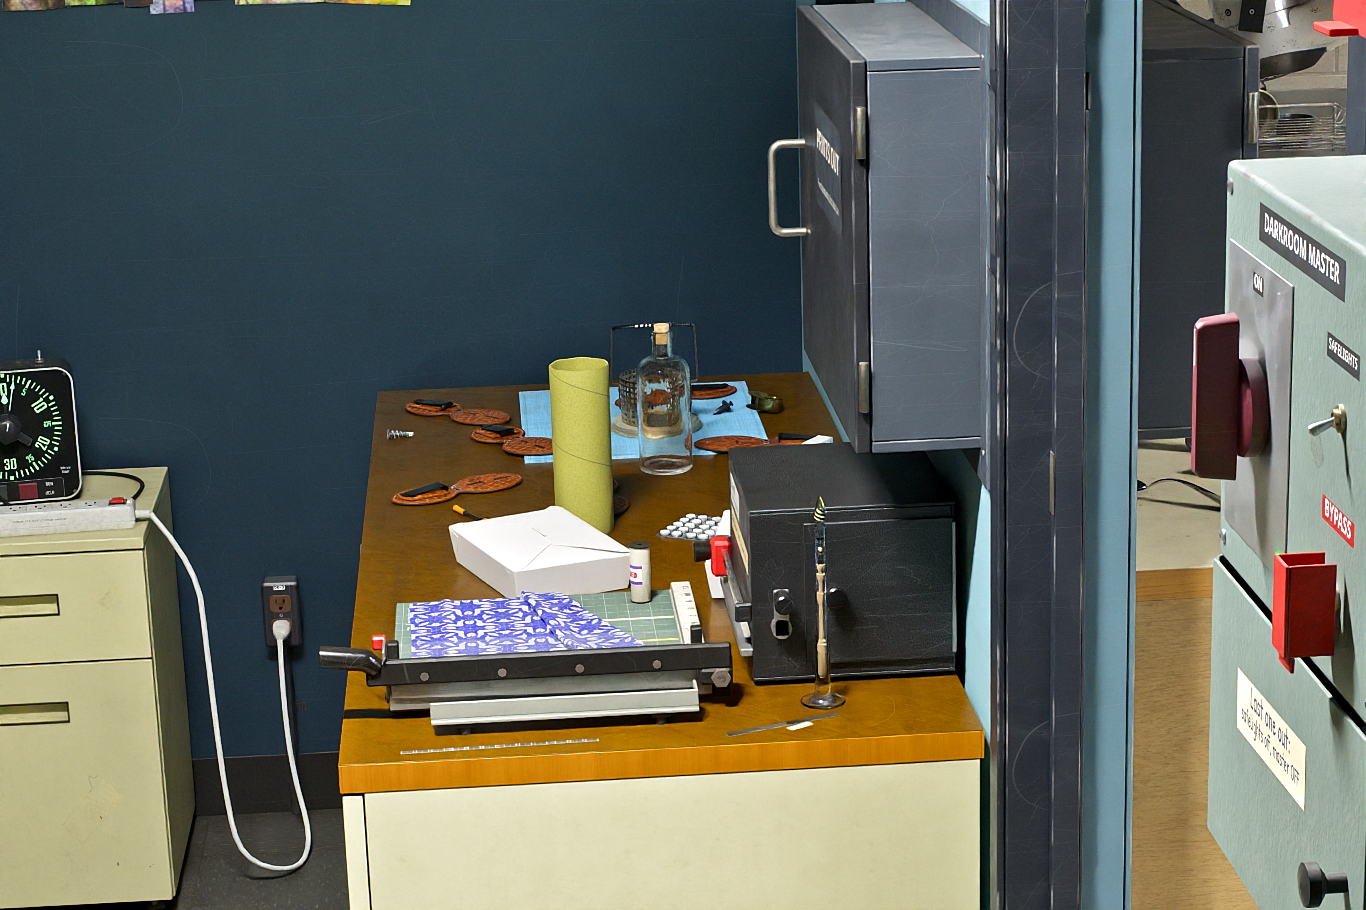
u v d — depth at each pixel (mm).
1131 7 2680
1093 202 2727
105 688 4205
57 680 4196
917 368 2876
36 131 4389
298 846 4571
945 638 3073
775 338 4565
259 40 4378
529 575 3343
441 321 4516
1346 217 1379
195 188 4431
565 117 4446
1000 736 2869
